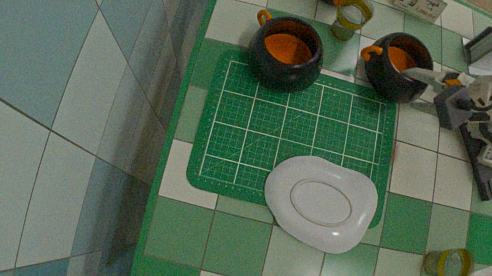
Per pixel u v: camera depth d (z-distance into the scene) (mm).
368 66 522
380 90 518
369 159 515
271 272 470
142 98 635
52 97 316
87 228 491
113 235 638
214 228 477
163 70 733
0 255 266
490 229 510
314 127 518
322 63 499
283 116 517
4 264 274
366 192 486
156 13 574
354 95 535
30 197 310
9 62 232
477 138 490
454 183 522
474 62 552
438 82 436
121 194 640
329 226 470
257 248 476
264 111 516
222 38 539
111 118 500
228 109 512
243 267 468
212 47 534
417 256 491
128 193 689
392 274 482
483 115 395
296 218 472
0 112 236
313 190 480
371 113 531
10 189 271
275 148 506
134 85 569
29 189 306
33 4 240
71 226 429
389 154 519
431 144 532
